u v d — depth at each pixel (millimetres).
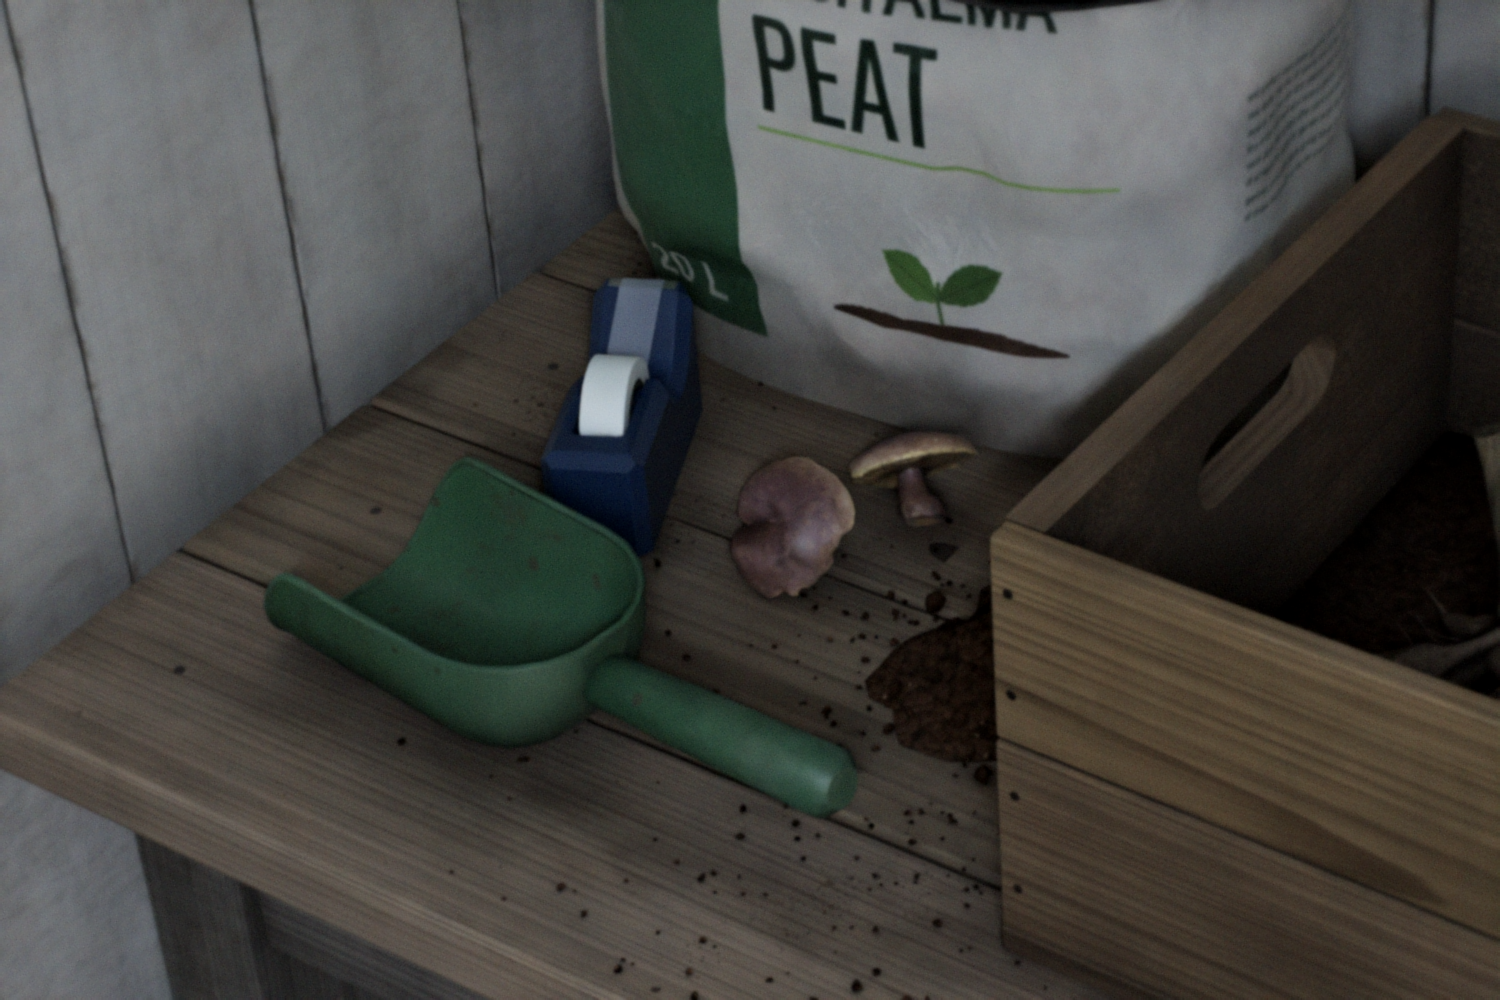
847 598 1457
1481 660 1274
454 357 1619
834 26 1426
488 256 1679
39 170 1410
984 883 1322
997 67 1406
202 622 1475
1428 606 1360
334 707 1424
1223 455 1303
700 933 1305
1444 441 1437
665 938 1304
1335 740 1126
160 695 1438
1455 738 1094
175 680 1445
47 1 1385
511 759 1391
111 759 1408
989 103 1415
